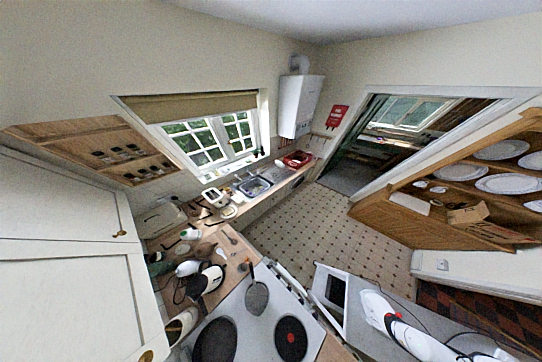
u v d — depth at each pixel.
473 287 0.981
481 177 1.010
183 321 0.570
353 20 0.631
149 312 0.358
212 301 0.702
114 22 0.440
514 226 0.970
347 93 1.203
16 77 0.395
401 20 0.633
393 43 0.851
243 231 1.807
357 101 1.188
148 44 0.516
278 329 0.618
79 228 0.400
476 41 0.680
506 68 0.679
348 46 0.991
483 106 1.739
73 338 0.237
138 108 0.694
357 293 0.730
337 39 0.925
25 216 0.329
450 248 1.250
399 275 1.394
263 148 1.603
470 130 0.886
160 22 0.501
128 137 0.661
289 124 1.308
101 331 0.269
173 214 0.998
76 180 0.567
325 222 1.917
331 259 1.521
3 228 0.278
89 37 0.429
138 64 0.532
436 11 0.551
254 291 0.726
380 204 1.436
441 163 1.044
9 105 0.416
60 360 0.211
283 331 0.613
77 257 0.341
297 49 0.980
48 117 0.476
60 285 0.278
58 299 0.260
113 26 0.444
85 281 0.315
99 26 0.428
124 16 0.445
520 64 0.651
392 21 0.644
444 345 0.417
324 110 1.451
